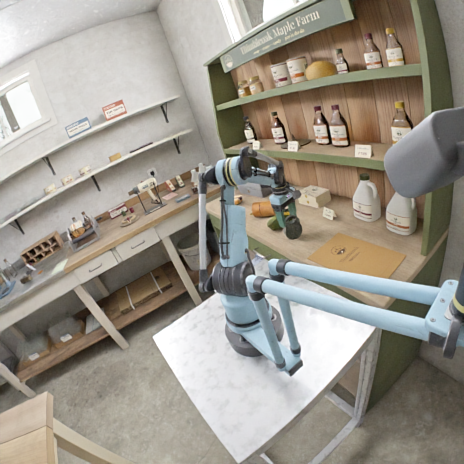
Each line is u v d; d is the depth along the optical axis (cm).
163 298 209.4
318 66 78.2
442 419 82.6
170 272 241.6
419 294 20.7
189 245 222.2
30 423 56.2
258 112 145.4
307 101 109.0
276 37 83.4
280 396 50.6
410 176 15.5
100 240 177.5
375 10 57.5
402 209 78.1
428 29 40.9
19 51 129.0
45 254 193.6
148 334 207.4
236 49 106.7
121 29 172.7
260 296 36.7
